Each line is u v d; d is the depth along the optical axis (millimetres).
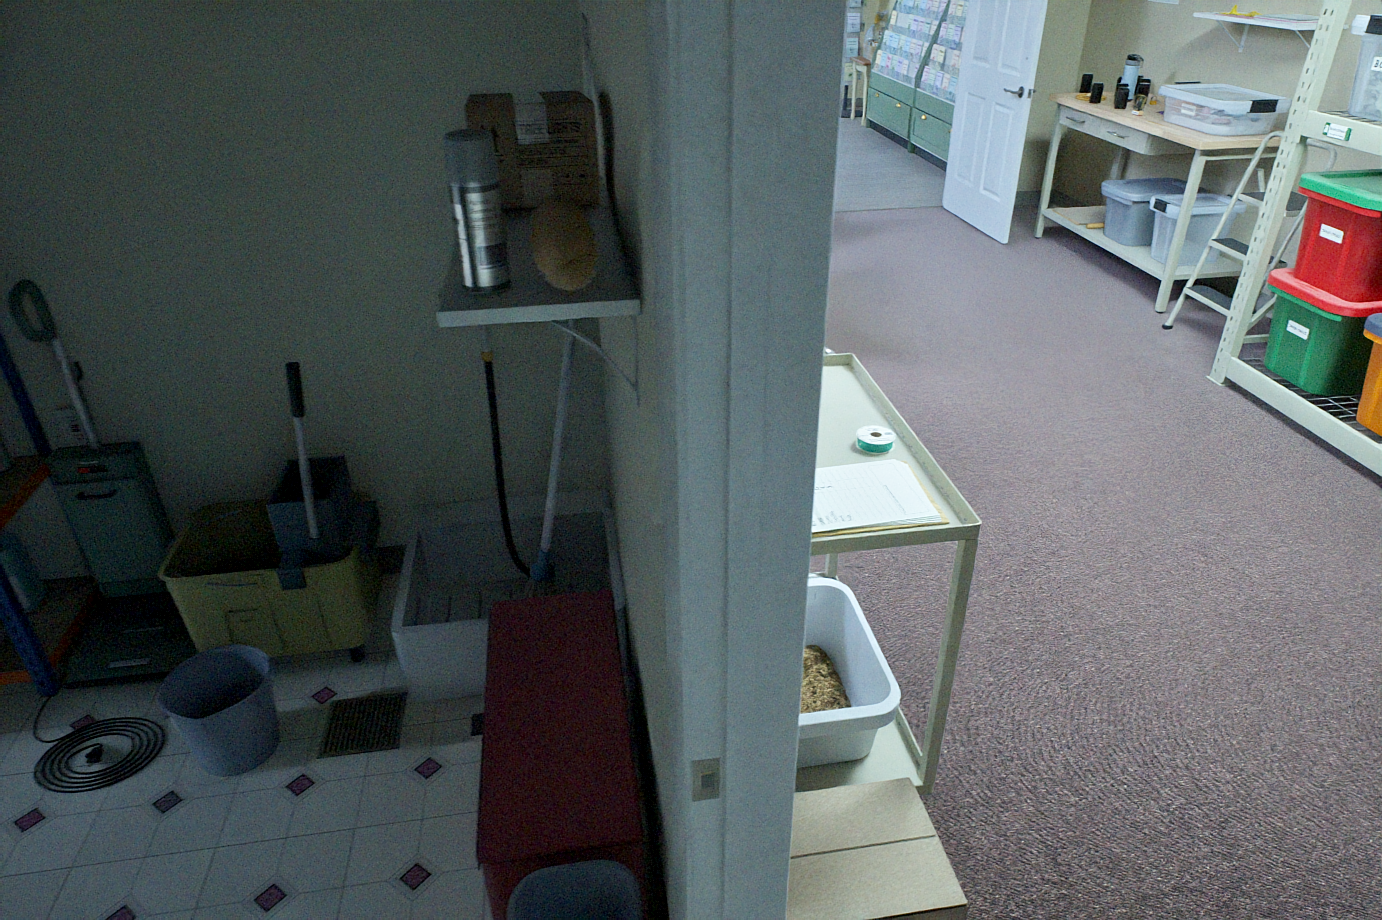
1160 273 4845
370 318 2537
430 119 2308
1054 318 4835
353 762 2287
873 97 9116
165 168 2265
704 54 683
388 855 2057
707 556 919
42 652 2447
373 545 2500
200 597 2328
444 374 2656
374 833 2107
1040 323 4776
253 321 2489
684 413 839
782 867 1195
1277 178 3698
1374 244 3373
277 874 2017
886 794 1855
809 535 933
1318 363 3657
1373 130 3250
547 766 1808
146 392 2539
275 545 2670
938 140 7693
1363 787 2203
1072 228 5625
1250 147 4444
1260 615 2752
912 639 2669
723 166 727
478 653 2404
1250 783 2215
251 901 1962
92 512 2446
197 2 2103
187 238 2355
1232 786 2208
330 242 2418
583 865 1560
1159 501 3299
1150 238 5235
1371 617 2742
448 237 2462
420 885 1992
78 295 2381
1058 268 5537
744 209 736
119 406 2546
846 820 1802
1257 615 2753
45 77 2127
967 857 2044
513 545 2757
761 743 1070
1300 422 3691
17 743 2347
